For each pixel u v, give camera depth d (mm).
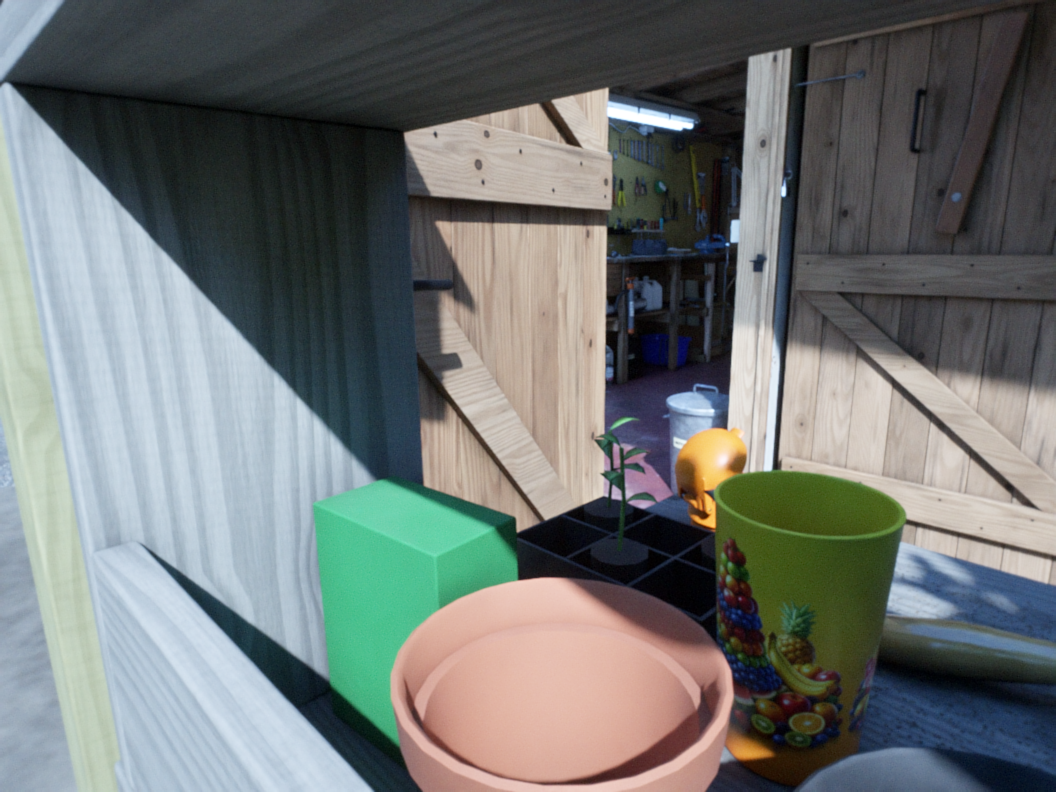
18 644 1872
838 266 2147
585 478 1602
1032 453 1897
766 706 294
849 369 2202
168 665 204
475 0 161
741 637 296
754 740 303
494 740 275
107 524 276
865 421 2196
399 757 312
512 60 215
